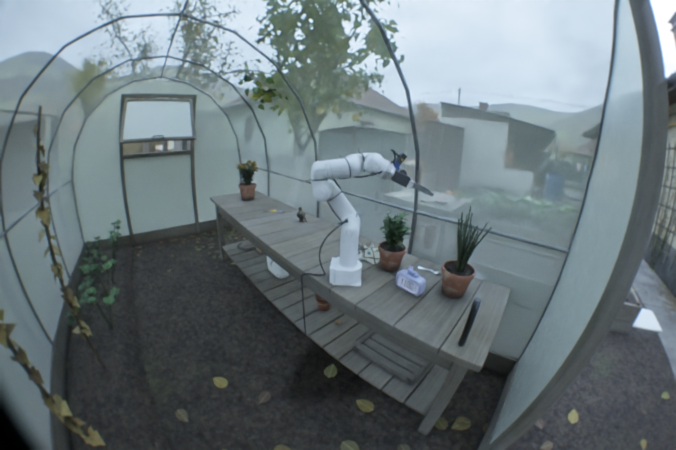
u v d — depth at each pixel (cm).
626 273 29.2
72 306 46.3
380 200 162.0
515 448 58.0
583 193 82.2
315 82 142.8
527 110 82.5
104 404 34.3
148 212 217.3
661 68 19.0
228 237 282.0
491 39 69.2
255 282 169.9
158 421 49.5
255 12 94.6
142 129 176.4
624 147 41.3
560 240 93.8
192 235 266.5
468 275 91.9
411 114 120.5
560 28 50.7
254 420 75.3
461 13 67.0
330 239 147.2
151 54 126.0
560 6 44.7
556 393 37.0
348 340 125.4
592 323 34.7
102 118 149.8
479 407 90.2
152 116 189.8
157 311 126.6
